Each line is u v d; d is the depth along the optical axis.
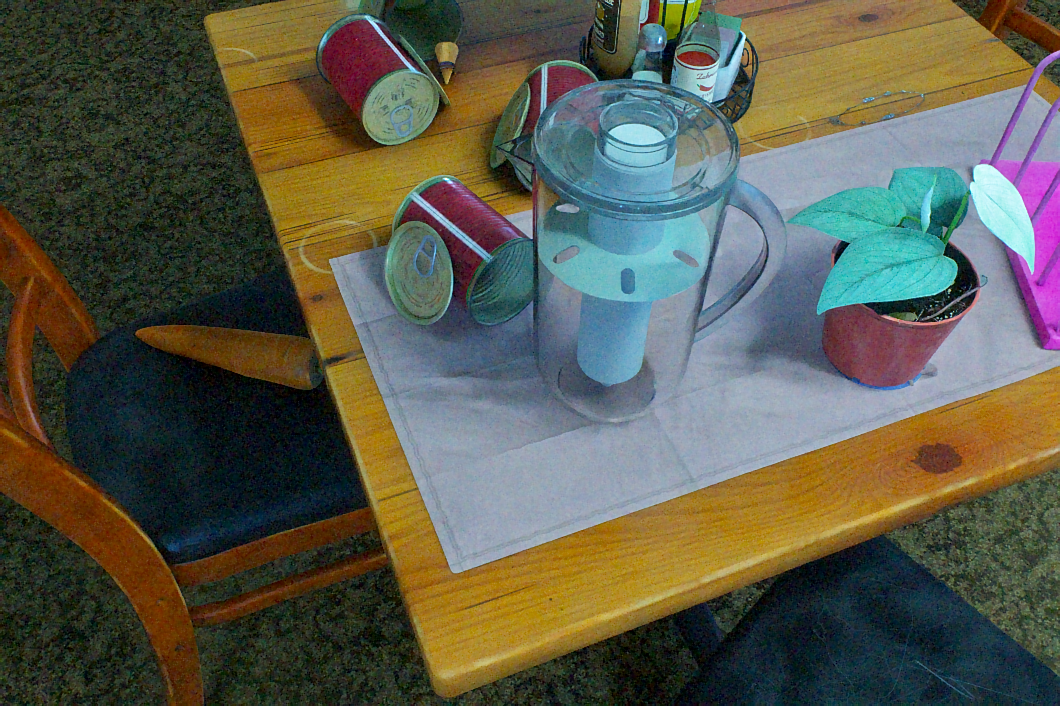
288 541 1.164
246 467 1.138
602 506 0.789
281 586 1.231
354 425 0.835
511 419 0.842
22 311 1.132
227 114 2.337
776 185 1.047
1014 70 1.197
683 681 1.480
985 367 0.892
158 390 1.205
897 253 0.792
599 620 0.729
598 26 1.068
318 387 1.213
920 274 0.781
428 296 0.893
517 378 0.871
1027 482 1.724
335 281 0.943
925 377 0.880
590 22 1.242
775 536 0.776
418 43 1.198
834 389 0.872
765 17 1.260
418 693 1.459
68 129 2.287
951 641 1.022
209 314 1.289
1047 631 1.546
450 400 0.854
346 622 1.528
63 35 2.532
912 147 1.095
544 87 1.013
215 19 1.227
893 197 0.841
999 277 0.967
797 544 0.773
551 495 0.795
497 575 0.749
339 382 0.865
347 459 1.151
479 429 0.835
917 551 1.631
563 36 1.221
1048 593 1.588
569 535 0.773
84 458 1.154
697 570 0.756
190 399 1.198
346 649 1.500
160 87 2.399
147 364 1.232
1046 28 1.448
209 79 2.425
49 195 2.140
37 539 1.606
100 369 1.229
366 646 1.504
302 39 1.203
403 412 0.844
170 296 1.958
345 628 1.521
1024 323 0.928
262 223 2.099
